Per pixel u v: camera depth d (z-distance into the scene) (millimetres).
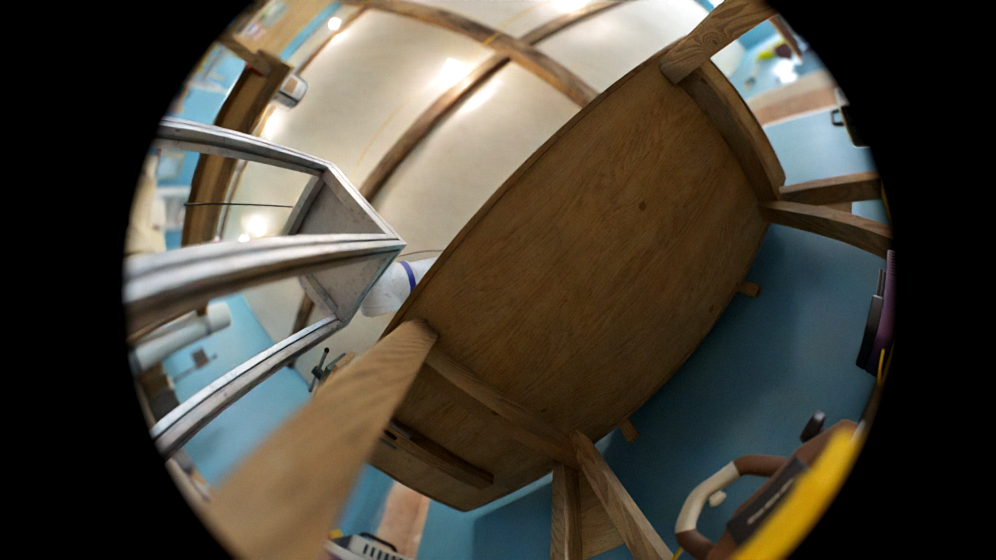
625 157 458
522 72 1909
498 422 493
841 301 155
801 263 334
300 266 227
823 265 242
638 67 384
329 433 123
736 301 555
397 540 1179
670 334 555
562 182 474
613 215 489
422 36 1704
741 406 347
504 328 543
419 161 2143
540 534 489
